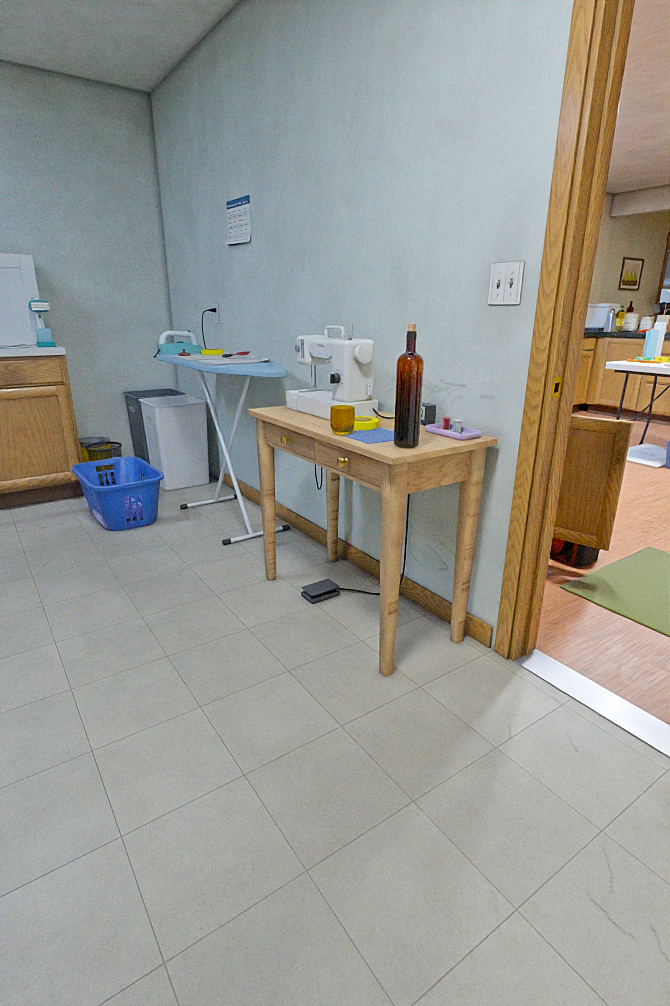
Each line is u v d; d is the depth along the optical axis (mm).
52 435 3174
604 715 1589
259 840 1215
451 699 1658
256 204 2661
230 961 990
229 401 3383
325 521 2694
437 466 1622
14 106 3134
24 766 1408
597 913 1072
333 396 1934
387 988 951
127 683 1721
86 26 2672
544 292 1474
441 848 1199
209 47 2748
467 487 1732
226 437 3533
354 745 1481
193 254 3410
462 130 1605
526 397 1585
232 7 2497
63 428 3190
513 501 1696
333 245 2219
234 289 3033
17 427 3060
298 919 1058
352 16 1886
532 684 1727
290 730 1533
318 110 2134
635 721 1566
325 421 1926
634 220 6813
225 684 1719
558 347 1492
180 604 2182
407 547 2196
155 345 3955
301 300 2493
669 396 5491
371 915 1066
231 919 1058
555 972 976
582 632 2007
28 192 3283
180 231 3512
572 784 1363
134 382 3945
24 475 3150
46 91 3197
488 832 1237
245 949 1008
